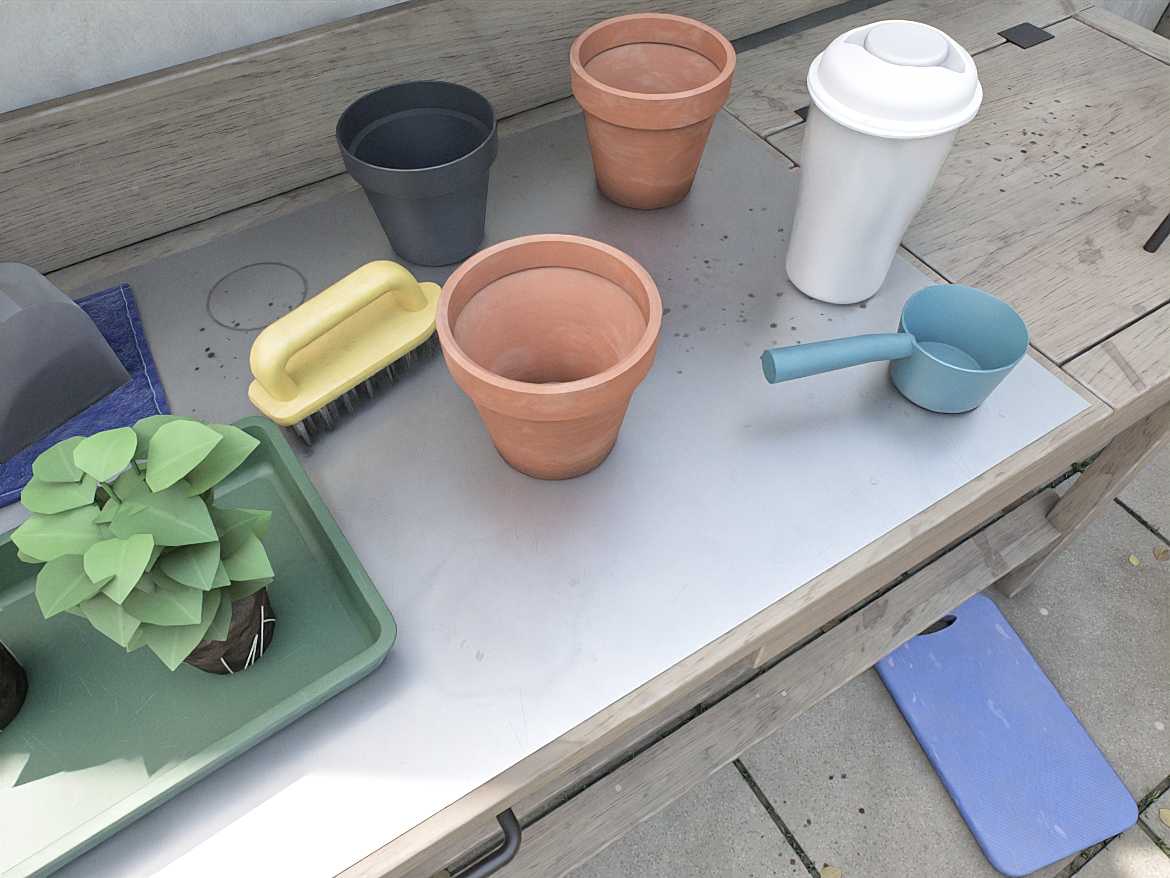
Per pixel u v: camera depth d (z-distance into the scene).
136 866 0.416
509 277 0.537
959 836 1.201
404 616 0.498
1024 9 0.956
